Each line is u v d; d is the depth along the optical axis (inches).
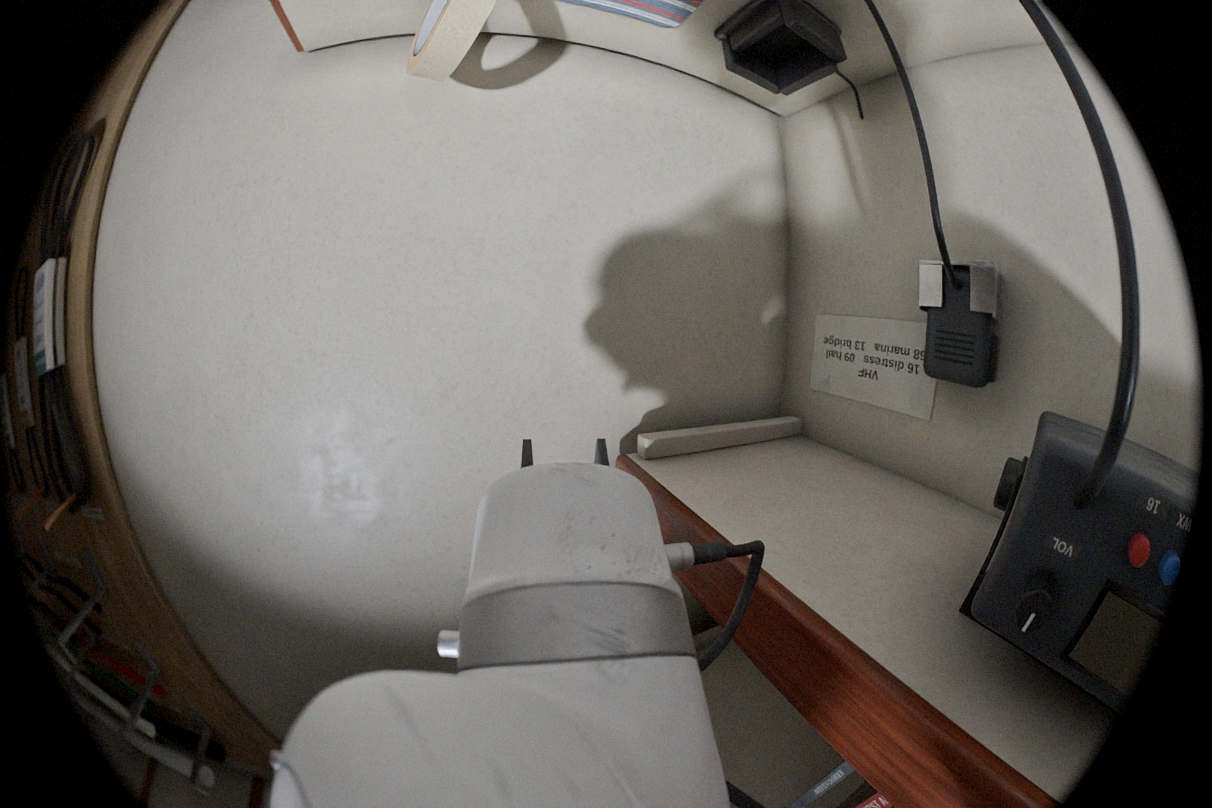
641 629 3.05
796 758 9.10
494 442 11.74
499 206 9.86
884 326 10.15
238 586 8.88
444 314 10.18
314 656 10.77
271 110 5.58
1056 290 3.60
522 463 5.82
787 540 7.07
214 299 6.83
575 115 9.69
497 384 11.32
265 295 7.72
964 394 7.39
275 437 8.86
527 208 10.17
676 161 11.34
